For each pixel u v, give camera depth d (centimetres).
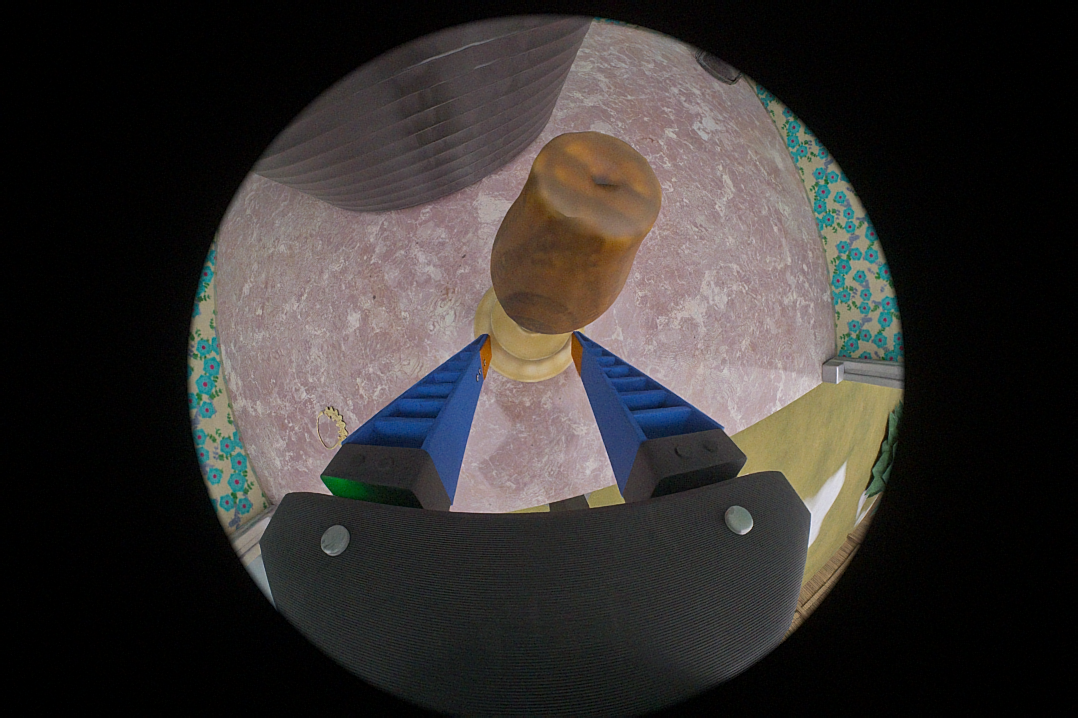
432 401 7.4
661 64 14.7
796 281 19.8
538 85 7.8
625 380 8.8
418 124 6.8
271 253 13.6
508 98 7.7
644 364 18.7
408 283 16.0
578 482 19.3
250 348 14.4
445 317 16.7
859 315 17.0
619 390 8.9
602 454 19.2
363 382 16.5
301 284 14.7
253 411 15.1
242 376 14.5
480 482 18.4
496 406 17.8
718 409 20.1
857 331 17.8
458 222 15.9
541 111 10.7
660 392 7.8
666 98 15.6
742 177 17.6
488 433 18.0
